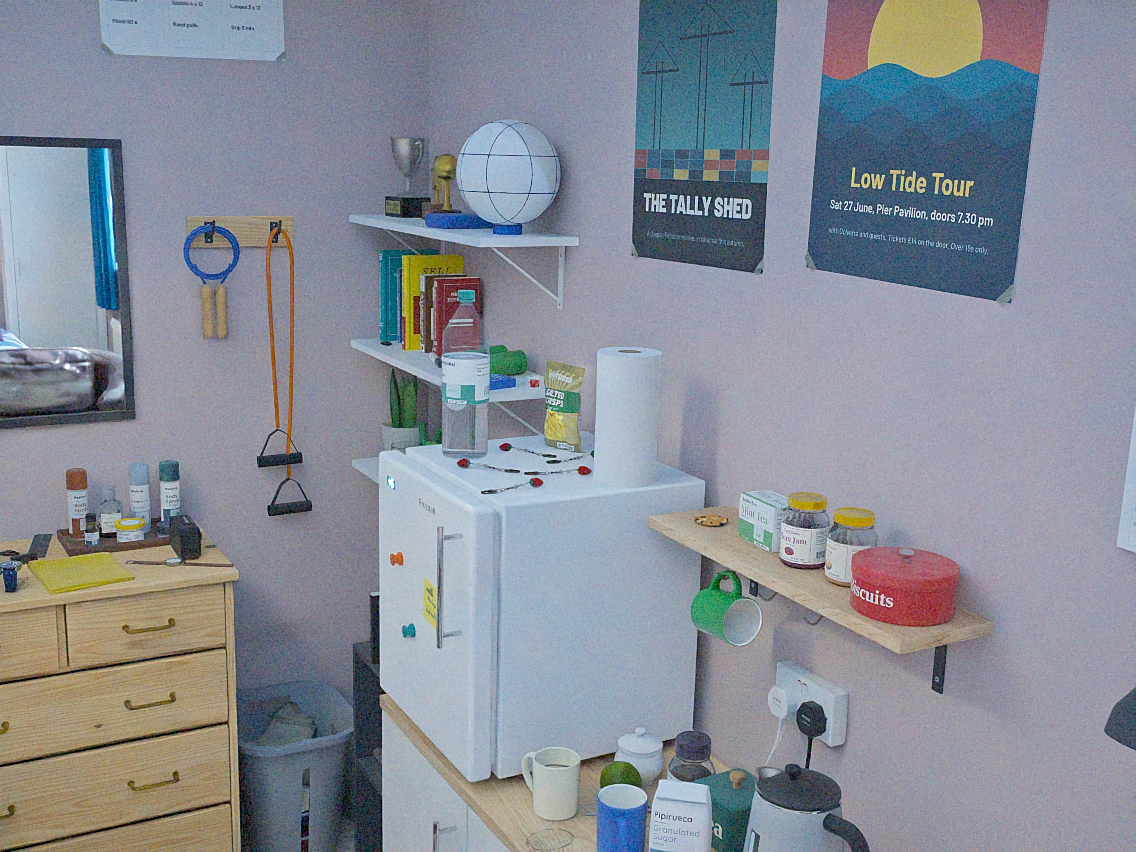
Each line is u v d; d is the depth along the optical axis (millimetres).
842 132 1917
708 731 2379
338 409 3349
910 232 1809
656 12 2331
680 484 2241
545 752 2139
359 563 3471
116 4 2893
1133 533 1519
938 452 1799
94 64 2899
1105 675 1582
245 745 3055
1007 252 1659
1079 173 1554
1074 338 1580
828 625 2044
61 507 3066
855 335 1931
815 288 2004
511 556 2104
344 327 3310
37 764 2729
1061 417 1607
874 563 1742
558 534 2139
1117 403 1533
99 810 2815
